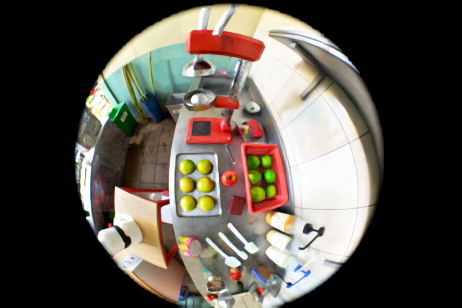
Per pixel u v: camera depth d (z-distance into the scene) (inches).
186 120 17.58
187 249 7.58
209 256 9.92
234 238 12.28
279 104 15.37
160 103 44.23
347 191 3.72
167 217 27.40
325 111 6.37
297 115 11.60
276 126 17.01
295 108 11.65
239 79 7.60
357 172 2.68
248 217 14.16
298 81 8.89
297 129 12.20
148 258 5.33
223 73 28.77
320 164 8.37
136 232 6.73
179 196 12.72
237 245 11.81
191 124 16.56
